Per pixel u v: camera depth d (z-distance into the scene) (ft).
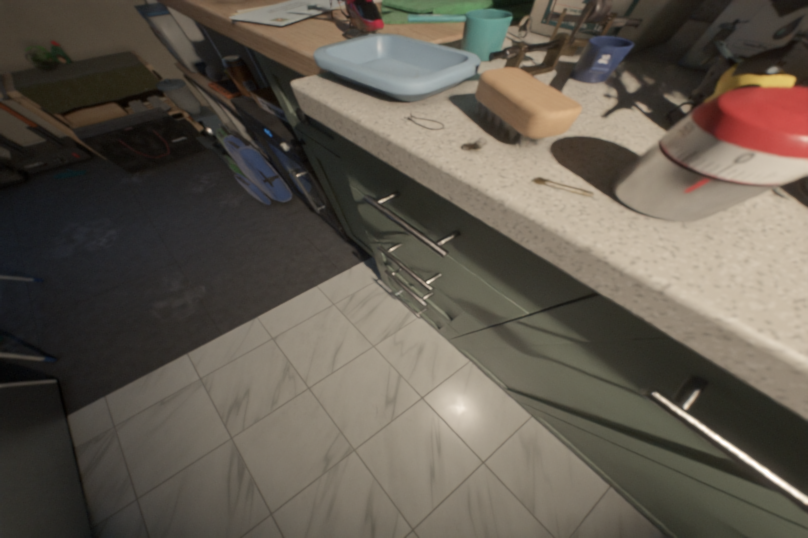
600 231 0.444
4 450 2.153
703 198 0.387
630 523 2.221
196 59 4.159
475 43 0.832
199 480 2.402
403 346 3.095
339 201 2.643
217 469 2.446
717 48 0.612
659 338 0.557
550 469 2.431
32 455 2.256
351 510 2.279
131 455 2.511
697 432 0.503
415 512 2.269
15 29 4.104
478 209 0.576
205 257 3.867
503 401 2.756
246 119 2.726
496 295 1.011
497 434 2.590
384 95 0.743
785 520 0.708
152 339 3.162
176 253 3.914
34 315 3.352
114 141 4.508
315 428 2.628
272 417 2.686
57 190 4.762
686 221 0.456
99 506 2.304
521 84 0.538
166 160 5.182
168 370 2.956
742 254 0.414
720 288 0.379
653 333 0.558
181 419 2.680
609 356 0.786
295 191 3.969
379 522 2.235
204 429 2.629
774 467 0.619
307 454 2.507
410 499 2.318
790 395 0.364
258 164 3.623
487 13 0.840
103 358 3.037
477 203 0.562
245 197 4.621
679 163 0.379
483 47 0.838
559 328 0.840
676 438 0.853
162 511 2.283
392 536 2.186
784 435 0.504
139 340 3.156
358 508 2.286
